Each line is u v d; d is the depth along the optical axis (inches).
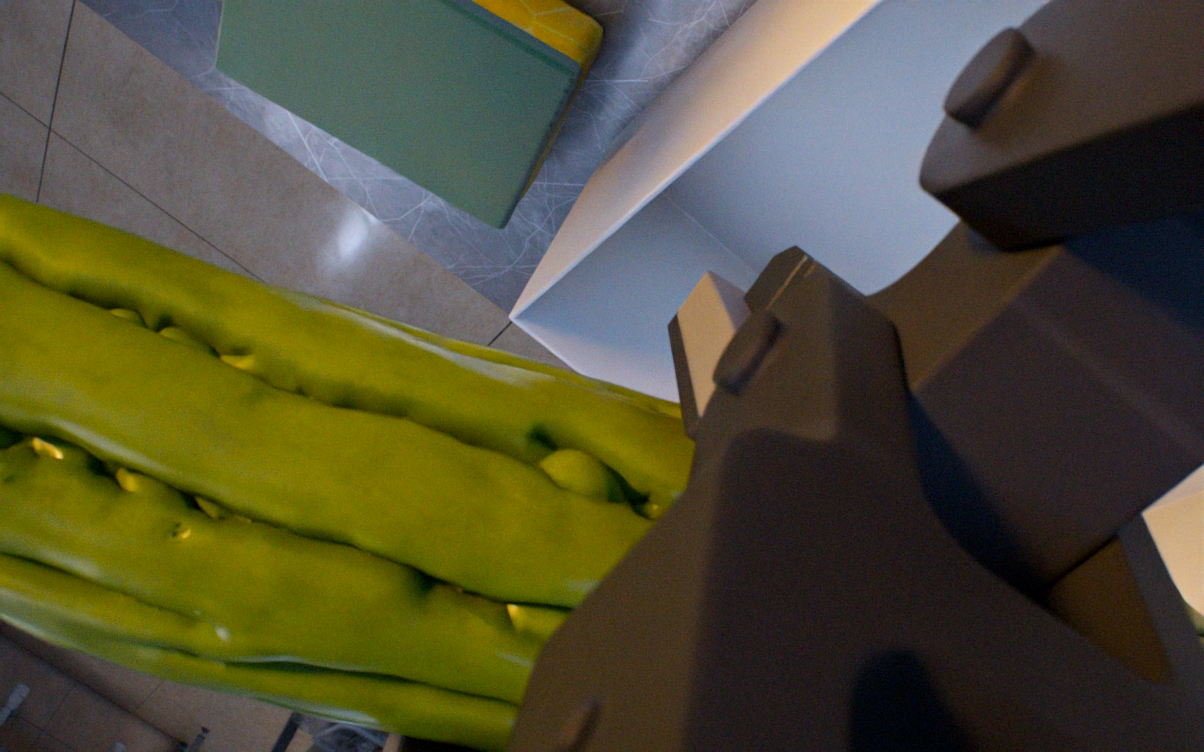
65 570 2.63
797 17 7.68
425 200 13.28
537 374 3.23
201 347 2.85
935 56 9.38
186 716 180.22
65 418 2.57
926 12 9.10
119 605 2.68
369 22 9.97
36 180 74.85
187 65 12.90
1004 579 2.04
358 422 2.80
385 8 9.79
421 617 2.82
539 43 9.68
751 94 7.23
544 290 9.13
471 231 13.41
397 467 2.79
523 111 10.17
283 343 2.88
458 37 9.76
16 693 173.46
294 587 2.71
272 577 2.69
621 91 11.05
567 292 10.11
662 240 11.34
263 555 2.69
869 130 10.20
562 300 10.02
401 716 3.01
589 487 3.00
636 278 10.81
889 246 11.16
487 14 9.61
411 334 3.18
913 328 2.02
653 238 11.26
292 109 11.19
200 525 2.68
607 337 10.18
